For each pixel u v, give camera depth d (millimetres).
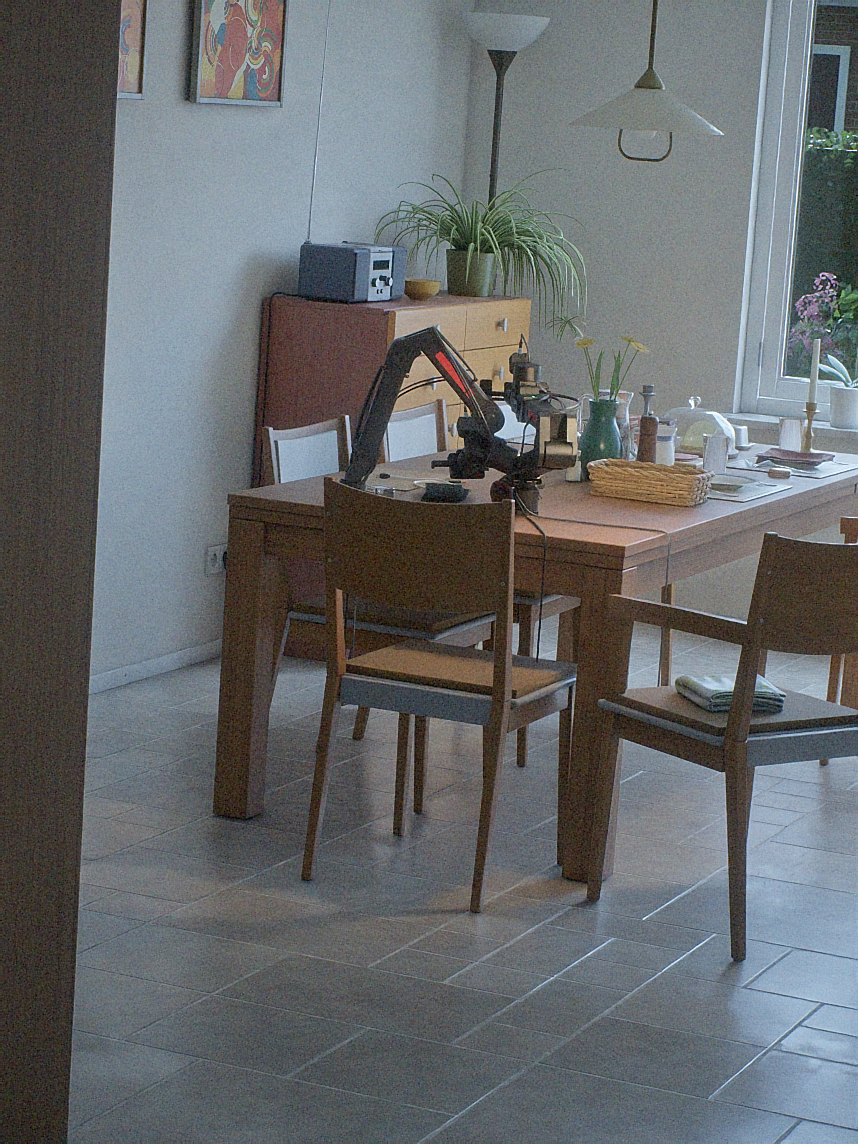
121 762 7207
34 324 2567
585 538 6293
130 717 7723
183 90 8039
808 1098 5056
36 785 2669
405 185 9421
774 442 9472
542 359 9781
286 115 8611
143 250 7950
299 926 5893
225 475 8547
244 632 6650
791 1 9358
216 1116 4773
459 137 9758
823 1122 4939
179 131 8048
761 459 7827
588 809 6340
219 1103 4835
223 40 8141
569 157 9656
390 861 6442
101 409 2690
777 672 8965
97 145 2625
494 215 9148
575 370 9736
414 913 6043
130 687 8105
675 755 5986
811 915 6230
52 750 2687
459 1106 4899
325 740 6219
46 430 2607
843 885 6495
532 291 9768
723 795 7284
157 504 8199
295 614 6947
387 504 6019
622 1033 5345
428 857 6497
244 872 6271
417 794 6872
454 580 6004
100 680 8008
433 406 7838
